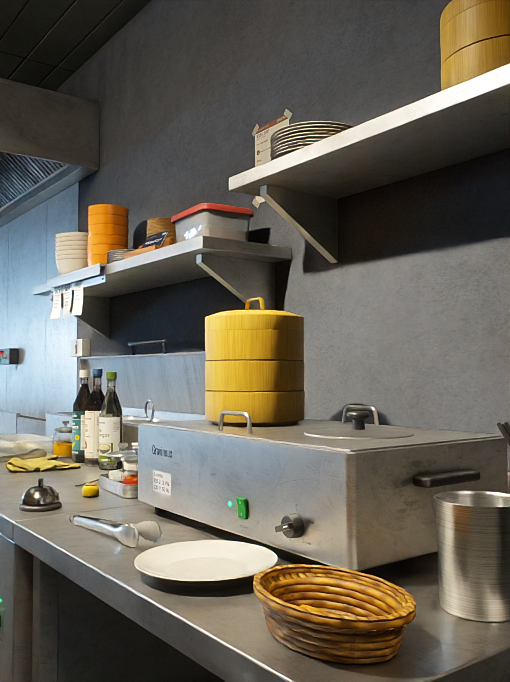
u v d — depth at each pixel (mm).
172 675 1470
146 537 1133
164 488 1279
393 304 1457
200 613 789
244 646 694
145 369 2240
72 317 2927
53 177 2963
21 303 3495
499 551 758
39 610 1242
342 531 893
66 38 2674
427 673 631
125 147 2547
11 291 3637
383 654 648
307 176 1414
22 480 1754
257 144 1868
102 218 2273
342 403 1576
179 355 2048
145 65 2430
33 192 3174
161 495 1289
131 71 2521
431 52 1390
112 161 2638
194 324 2116
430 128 1135
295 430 1192
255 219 1869
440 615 781
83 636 1354
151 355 2148
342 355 1580
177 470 1243
